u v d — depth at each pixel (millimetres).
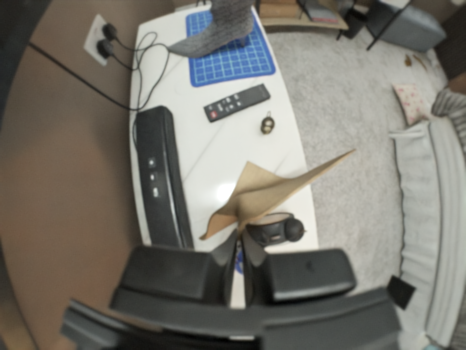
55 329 103
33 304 92
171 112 383
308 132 1110
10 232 96
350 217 1050
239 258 303
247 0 233
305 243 369
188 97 409
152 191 330
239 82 406
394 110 1088
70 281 167
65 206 202
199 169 393
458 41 694
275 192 152
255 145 391
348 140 1092
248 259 75
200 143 398
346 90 1121
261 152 389
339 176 1077
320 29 1178
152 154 337
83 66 245
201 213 385
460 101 424
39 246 134
